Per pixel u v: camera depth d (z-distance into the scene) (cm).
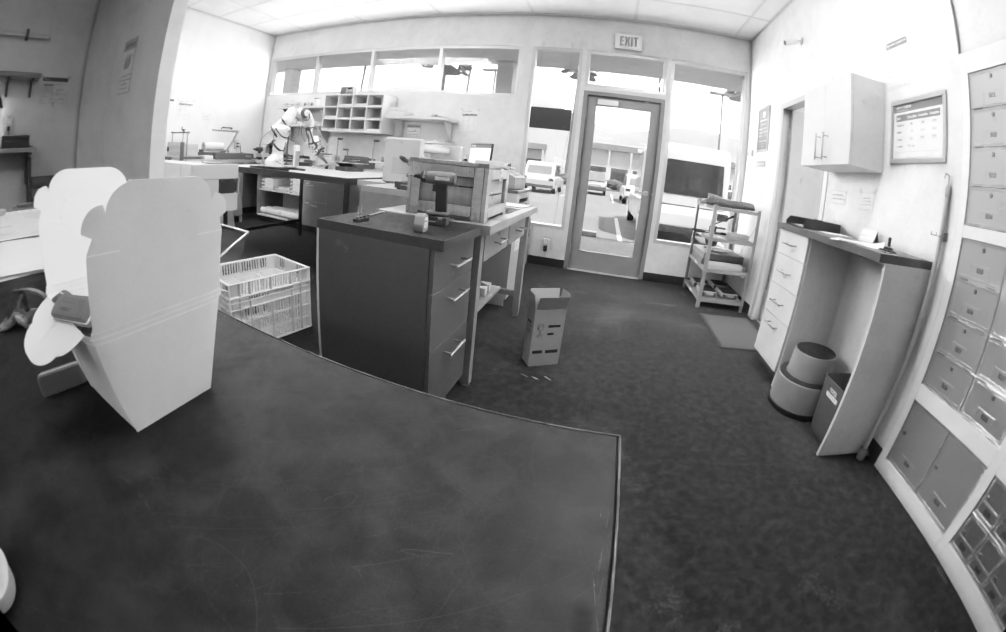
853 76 149.6
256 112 541.8
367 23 496.1
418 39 479.6
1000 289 58.9
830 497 95.2
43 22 121.4
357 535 16.7
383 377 146.0
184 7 141.1
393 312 141.1
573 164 448.7
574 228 459.5
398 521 18.6
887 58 137.4
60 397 15.0
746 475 121.4
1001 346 52.5
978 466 42.9
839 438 120.2
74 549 5.5
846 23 176.6
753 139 376.3
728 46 388.0
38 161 149.9
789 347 190.8
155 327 19.7
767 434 148.2
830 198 209.1
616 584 77.2
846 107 157.2
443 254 142.1
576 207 456.6
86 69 177.9
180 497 14.1
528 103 455.0
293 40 532.1
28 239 37.4
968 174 82.0
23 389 12.3
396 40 487.4
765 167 337.2
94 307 14.2
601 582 15.1
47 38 129.4
